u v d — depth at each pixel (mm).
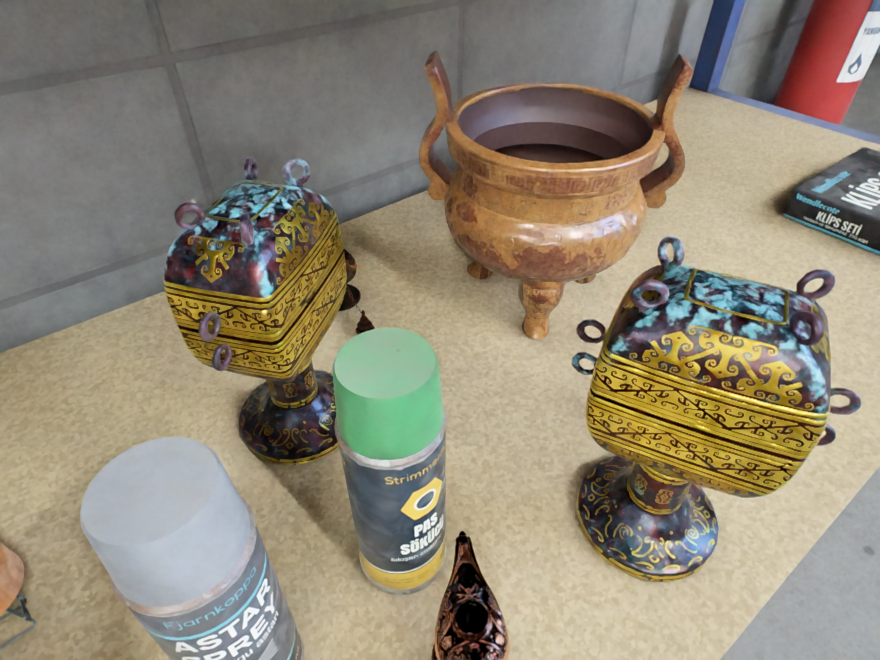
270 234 374
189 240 370
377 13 722
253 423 513
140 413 542
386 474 323
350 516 464
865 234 734
